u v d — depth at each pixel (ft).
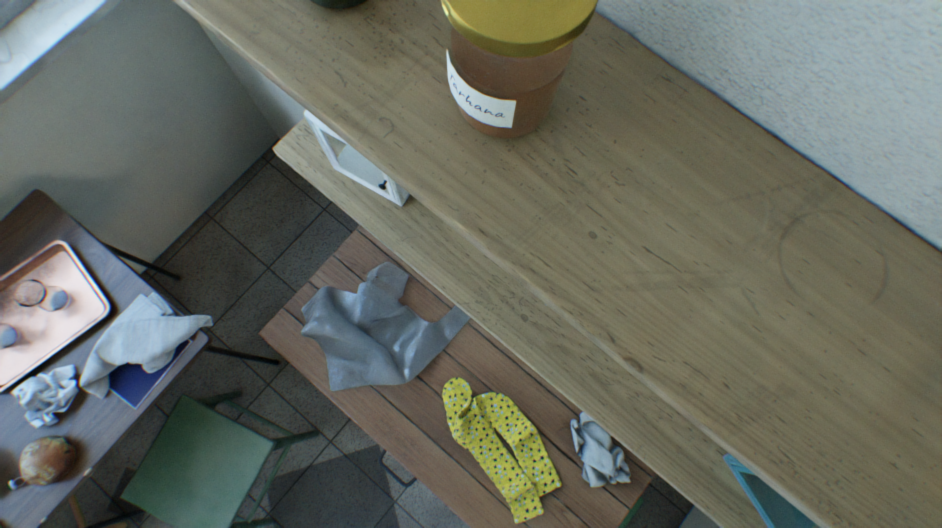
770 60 1.254
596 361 2.440
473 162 1.384
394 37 1.465
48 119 4.549
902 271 1.328
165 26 4.847
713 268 1.325
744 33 1.245
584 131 1.406
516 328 2.471
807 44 1.163
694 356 1.276
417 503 6.271
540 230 1.344
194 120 5.866
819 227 1.352
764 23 1.192
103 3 4.054
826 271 1.326
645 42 1.471
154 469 5.035
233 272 6.875
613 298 1.306
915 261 1.334
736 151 1.397
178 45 5.084
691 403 1.251
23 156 4.589
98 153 5.164
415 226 2.578
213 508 4.962
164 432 5.110
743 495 2.316
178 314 4.379
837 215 1.360
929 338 1.291
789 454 1.228
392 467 6.358
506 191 1.367
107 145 5.185
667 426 2.378
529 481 4.769
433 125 1.407
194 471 5.033
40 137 4.597
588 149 1.395
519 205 1.358
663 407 2.396
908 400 1.258
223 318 6.740
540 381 5.087
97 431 4.168
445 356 5.131
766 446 1.231
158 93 5.259
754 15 1.193
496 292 2.508
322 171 2.638
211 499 4.979
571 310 1.299
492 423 4.971
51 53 3.990
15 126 4.369
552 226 1.346
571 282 1.314
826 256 1.335
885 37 1.046
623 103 1.426
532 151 1.392
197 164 6.362
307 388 6.555
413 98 1.424
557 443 4.960
